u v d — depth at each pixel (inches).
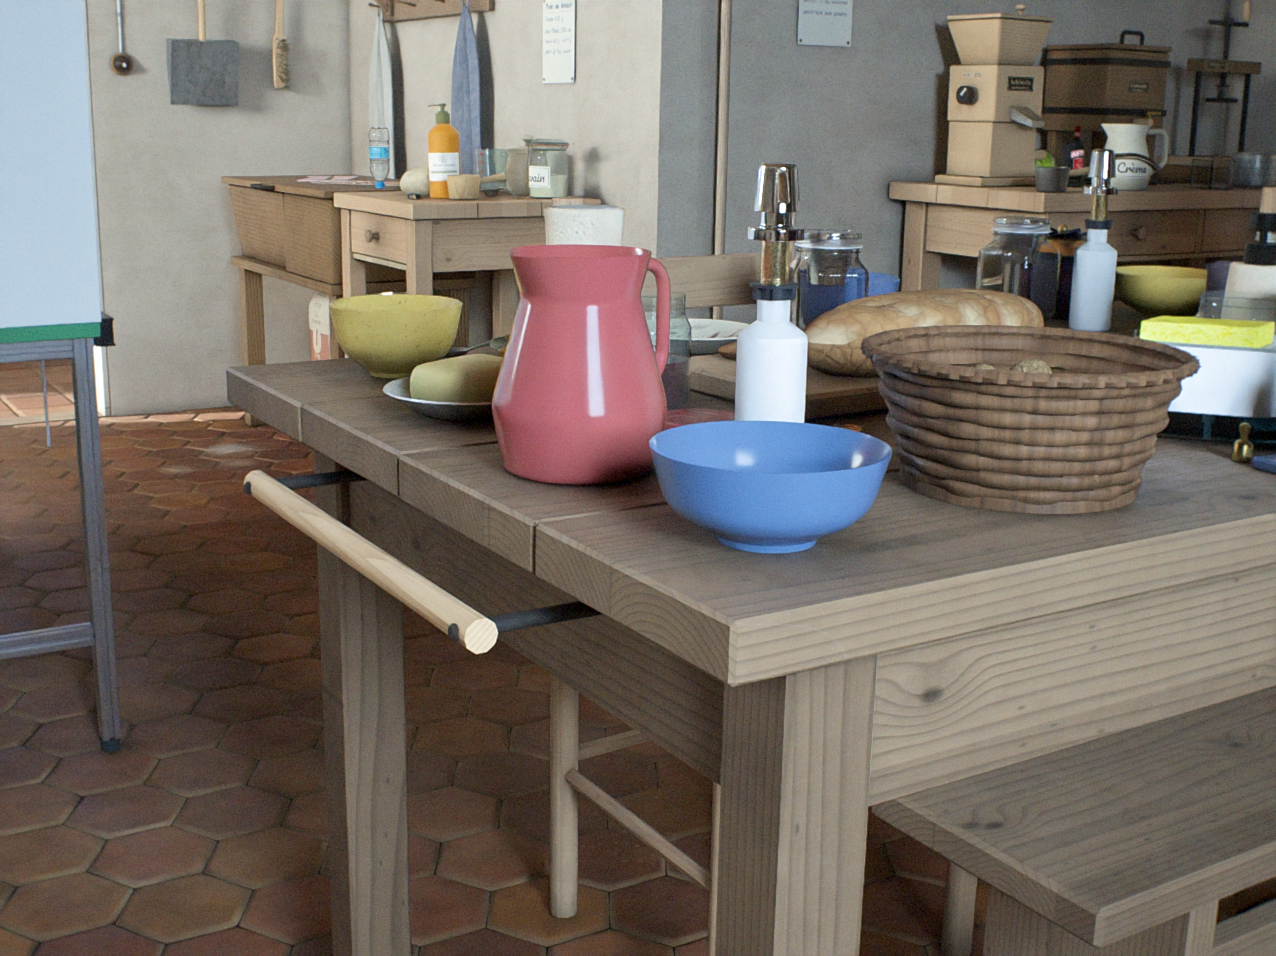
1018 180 149.99
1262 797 51.76
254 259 184.90
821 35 147.63
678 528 37.93
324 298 187.77
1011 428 38.97
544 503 40.14
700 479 34.41
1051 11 163.27
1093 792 52.05
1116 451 39.48
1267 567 44.24
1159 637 42.19
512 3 162.22
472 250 144.12
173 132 193.50
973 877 72.21
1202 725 57.94
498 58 166.33
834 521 34.72
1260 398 47.69
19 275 85.56
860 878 37.16
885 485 42.66
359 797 62.52
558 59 154.55
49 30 83.57
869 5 150.22
